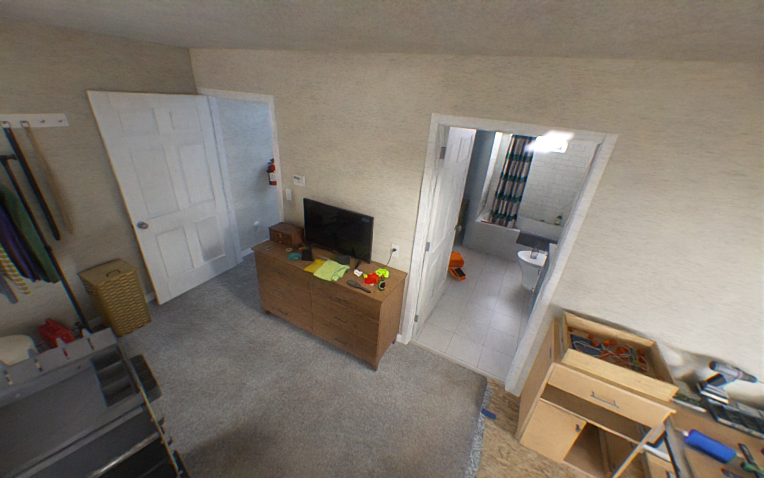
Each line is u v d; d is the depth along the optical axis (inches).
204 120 116.54
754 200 54.74
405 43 60.04
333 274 91.79
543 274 120.06
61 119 85.86
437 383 97.59
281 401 87.72
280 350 104.55
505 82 66.55
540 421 73.24
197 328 110.62
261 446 76.41
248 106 138.07
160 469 58.70
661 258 64.65
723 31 34.01
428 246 97.21
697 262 61.96
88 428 42.00
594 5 29.45
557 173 176.96
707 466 52.13
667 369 60.94
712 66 51.28
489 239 181.32
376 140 87.02
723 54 45.11
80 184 93.80
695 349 67.83
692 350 68.19
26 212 71.69
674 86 54.31
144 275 117.87
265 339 108.50
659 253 64.50
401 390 94.20
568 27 38.03
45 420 43.24
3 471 37.48
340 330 98.72
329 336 102.92
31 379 46.40
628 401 61.02
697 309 64.91
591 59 58.34
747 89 50.37
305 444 77.68
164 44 103.27
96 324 107.44
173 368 94.70
